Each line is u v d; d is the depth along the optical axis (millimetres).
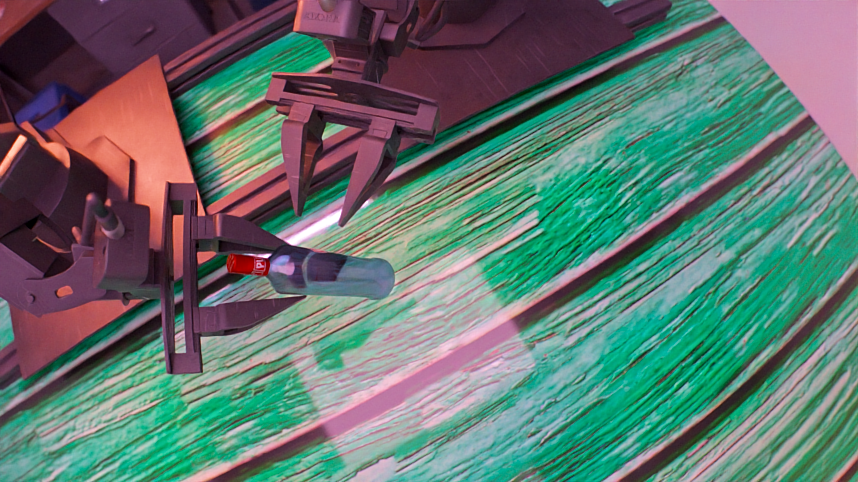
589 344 476
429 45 540
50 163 422
